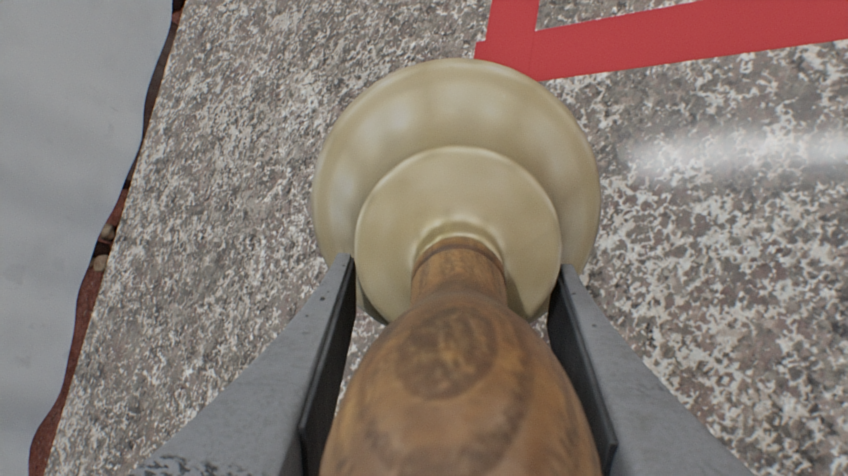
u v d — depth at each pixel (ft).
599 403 0.376
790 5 0.940
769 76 0.928
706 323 0.879
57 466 1.620
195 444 0.327
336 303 0.465
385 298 0.447
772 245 0.862
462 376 0.175
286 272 1.365
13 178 1.633
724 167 0.926
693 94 0.983
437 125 0.503
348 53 1.461
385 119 0.549
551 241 0.438
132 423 1.504
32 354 1.666
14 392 1.628
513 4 1.232
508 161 0.434
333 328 0.436
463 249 0.358
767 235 0.869
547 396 0.179
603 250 0.990
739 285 0.870
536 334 0.235
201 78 1.777
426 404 0.166
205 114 1.713
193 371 1.438
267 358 0.396
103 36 1.815
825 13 0.910
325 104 1.454
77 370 1.696
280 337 0.417
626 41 1.074
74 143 1.724
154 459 0.317
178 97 1.815
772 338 0.830
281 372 0.384
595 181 0.585
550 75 1.138
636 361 0.409
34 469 6.028
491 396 0.168
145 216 1.731
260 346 1.344
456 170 0.426
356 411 0.181
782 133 0.896
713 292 0.885
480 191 0.422
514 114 0.541
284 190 1.446
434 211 0.419
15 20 1.632
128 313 1.643
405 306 0.442
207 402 1.383
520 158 0.466
